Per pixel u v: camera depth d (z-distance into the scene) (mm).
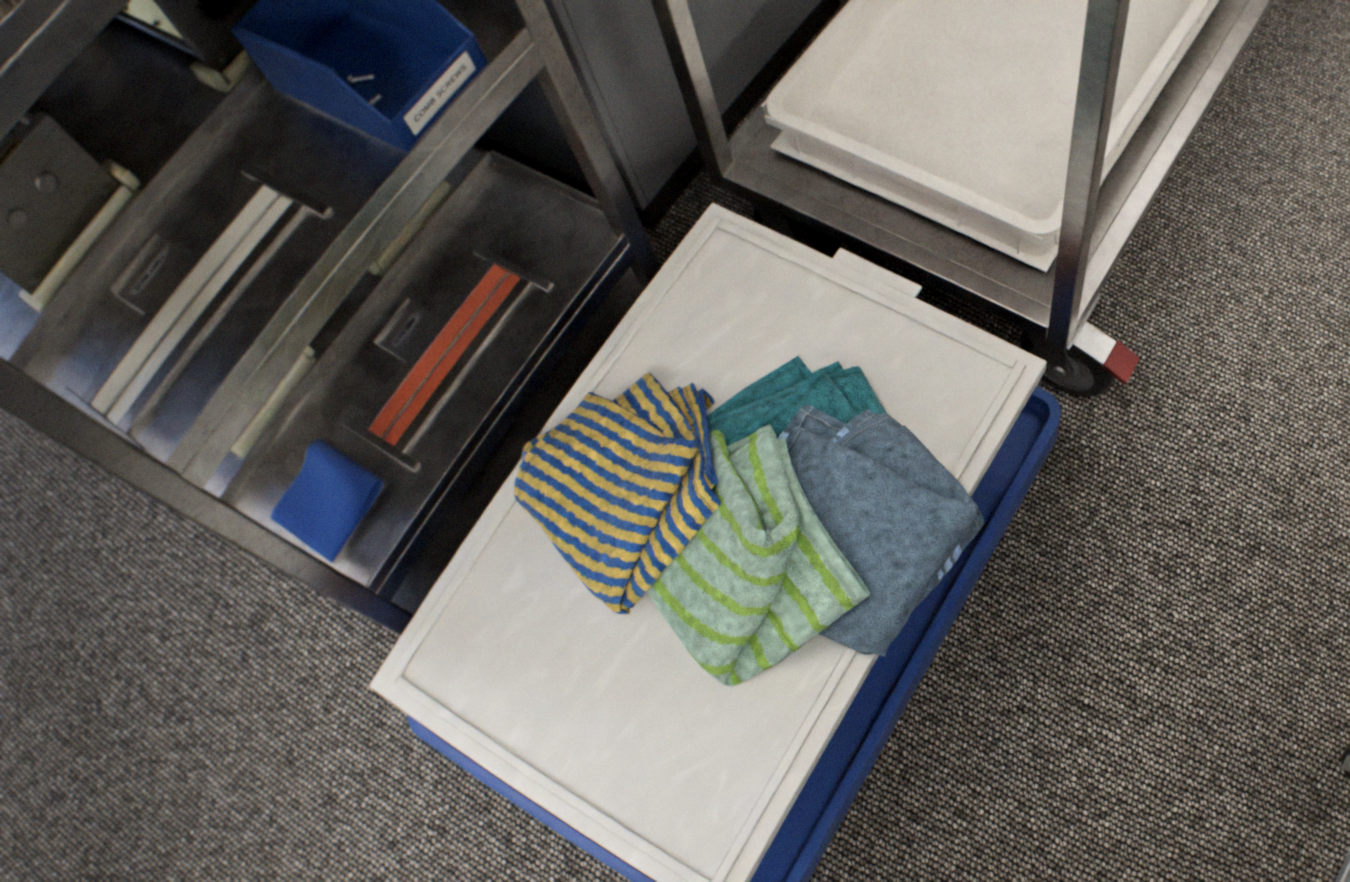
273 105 781
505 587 928
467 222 1093
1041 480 1276
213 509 708
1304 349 1358
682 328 1026
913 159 1195
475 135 801
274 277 723
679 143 1311
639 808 869
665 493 892
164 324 703
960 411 1010
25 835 1047
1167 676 1203
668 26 971
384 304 1054
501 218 1097
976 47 1260
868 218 1178
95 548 1178
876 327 1036
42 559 1167
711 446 934
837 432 954
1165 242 1403
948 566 949
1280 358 1351
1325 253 1412
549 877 1089
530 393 1049
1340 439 1317
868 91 1228
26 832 1049
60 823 1057
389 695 887
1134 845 1137
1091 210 940
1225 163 1456
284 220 736
